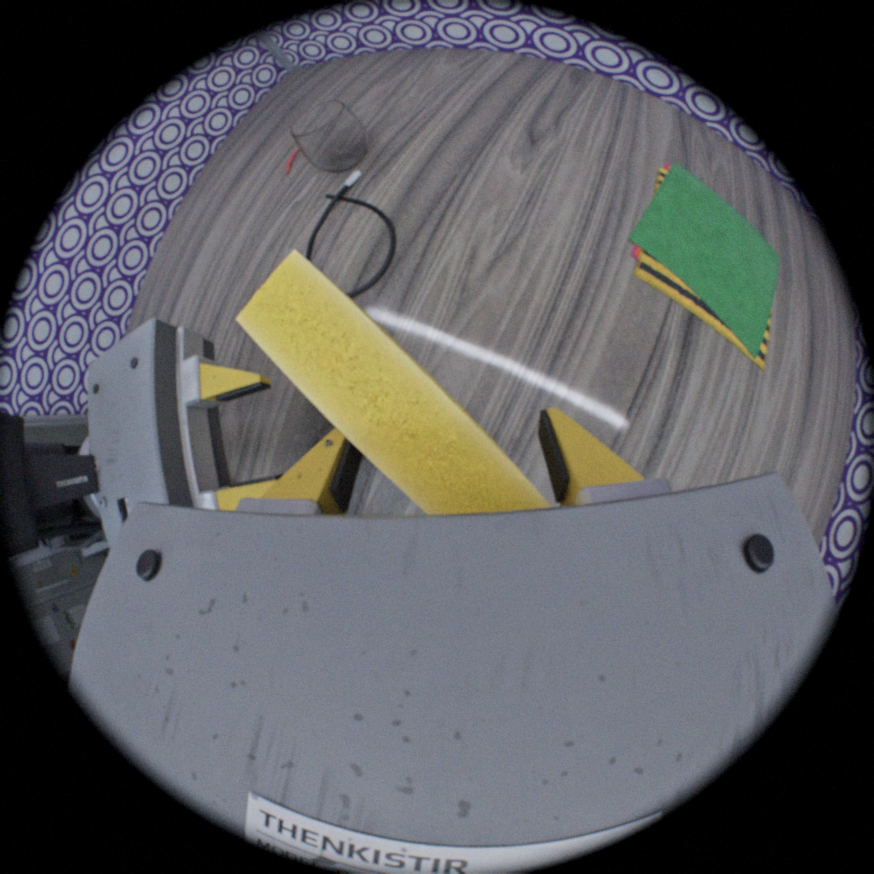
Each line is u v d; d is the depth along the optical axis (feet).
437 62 0.937
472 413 1.041
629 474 0.219
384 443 0.260
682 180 0.749
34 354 0.748
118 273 1.228
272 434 1.214
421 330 1.061
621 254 0.889
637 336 0.904
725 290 0.773
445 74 0.941
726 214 0.711
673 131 0.711
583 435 0.266
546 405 0.989
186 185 1.322
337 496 0.269
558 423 0.285
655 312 0.880
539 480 1.006
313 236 1.117
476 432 0.258
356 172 1.047
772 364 0.751
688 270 0.809
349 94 1.065
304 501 0.229
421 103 0.989
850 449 0.549
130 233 1.141
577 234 0.919
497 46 0.797
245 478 1.263
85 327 1.144
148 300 1.445
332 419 0.257
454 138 0.978
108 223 0.910
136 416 0.356
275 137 1.180
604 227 0.892
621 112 0.772
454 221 1.011
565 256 0.937
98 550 0.677
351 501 1.151
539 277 0.964
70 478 0.289
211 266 1.281
